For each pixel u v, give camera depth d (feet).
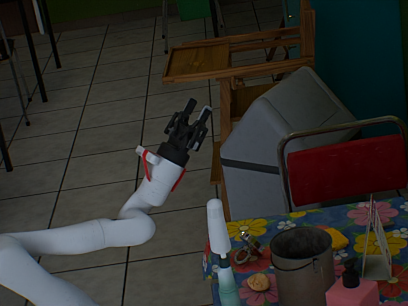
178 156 6.546
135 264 11.953
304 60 10.798
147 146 15.620
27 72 20.895
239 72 10.911
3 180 15.281
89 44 22.232
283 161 8.398
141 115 17.070
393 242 6.808
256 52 19.466
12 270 6.061
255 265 6.828
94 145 16.064
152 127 16.407
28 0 23.699
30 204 14.220
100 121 17.134
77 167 15.274
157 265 11.835
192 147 6.460
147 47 21.170
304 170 8.355
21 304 11.493
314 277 5.972
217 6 20.141
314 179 8.393
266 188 9.517
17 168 15.667
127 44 21.680
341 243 6.813
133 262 12.010
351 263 5.540
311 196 8.438
